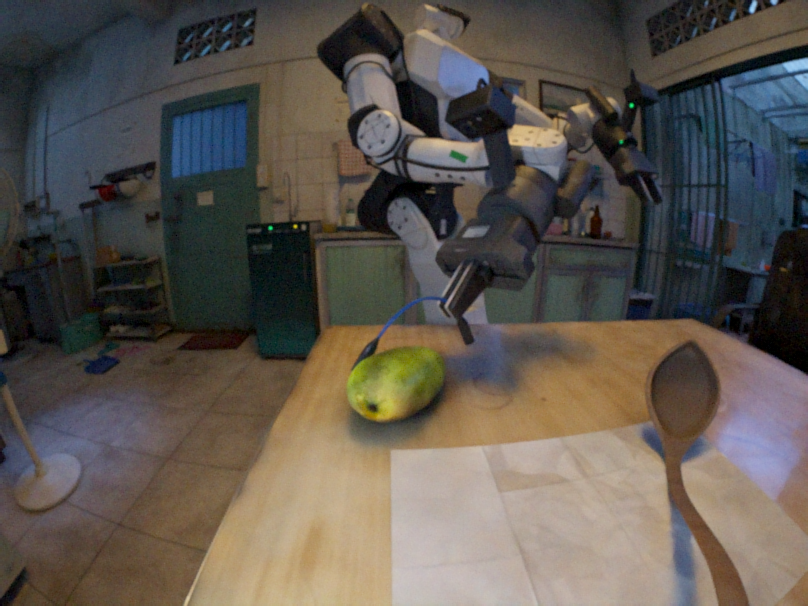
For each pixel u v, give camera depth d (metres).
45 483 0.726
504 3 1.887
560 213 0.373
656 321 0.548
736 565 0.091
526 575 0.135
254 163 2.257
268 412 1.550
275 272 1.960
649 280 2.593
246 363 2.094
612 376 0.348
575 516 0.169
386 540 0.166
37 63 1.563
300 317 2.047
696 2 1.005
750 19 0.669
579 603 0.111
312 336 2.085
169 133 2.134
